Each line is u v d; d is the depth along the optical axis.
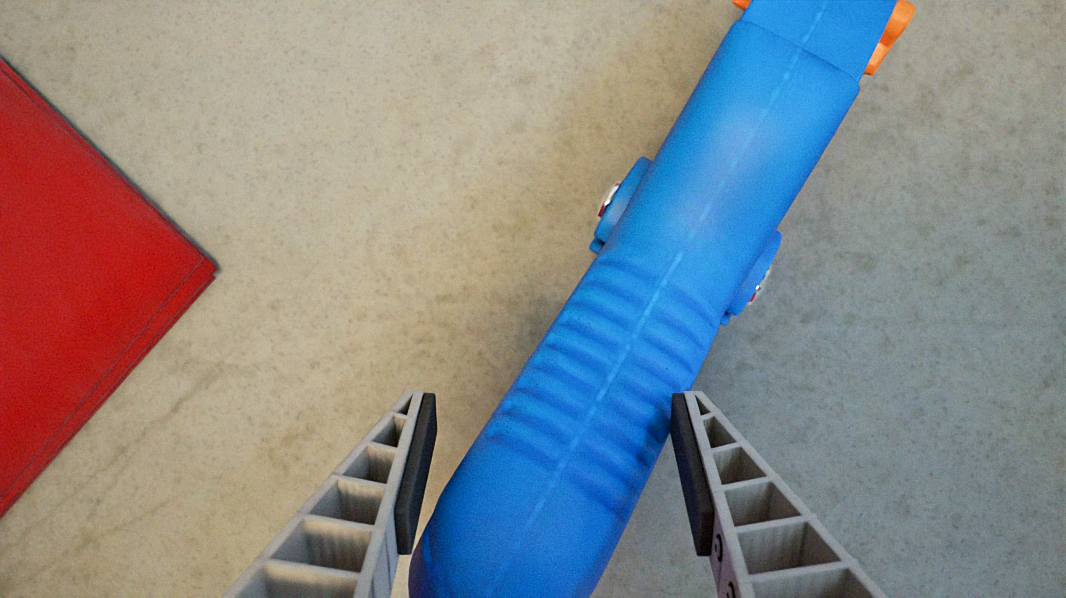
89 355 0.250
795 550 0.119
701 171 0.166
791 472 0.236
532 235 0.246
